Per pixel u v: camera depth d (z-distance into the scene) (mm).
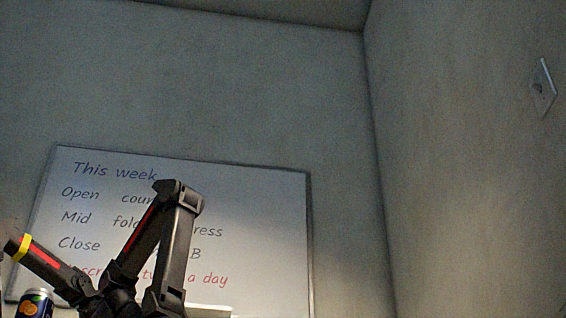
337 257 2328
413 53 2345
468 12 1872
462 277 1711
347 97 2885
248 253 2266
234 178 2472
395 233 2321
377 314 2203
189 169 2467
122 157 2454
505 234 1501
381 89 2727
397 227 2306
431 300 1909
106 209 2293
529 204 1408
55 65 2732
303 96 2845
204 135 2607
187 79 2801
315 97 2853
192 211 1507
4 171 2345
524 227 1418
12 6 2931
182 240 1453
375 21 2962
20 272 2087
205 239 2276
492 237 1565
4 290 2052
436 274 1893
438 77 2059
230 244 2278
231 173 2486
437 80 2065
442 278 1845
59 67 2728
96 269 2136
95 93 2663
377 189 2564
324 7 3107
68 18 2937
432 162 2028
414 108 2264
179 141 2566
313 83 2910
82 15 2966
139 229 1573
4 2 2940
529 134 1442
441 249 1876
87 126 2543
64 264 1766
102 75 2737
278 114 2749
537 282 1340
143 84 2740
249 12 3128
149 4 3093
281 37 3086
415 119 2240
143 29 2969
